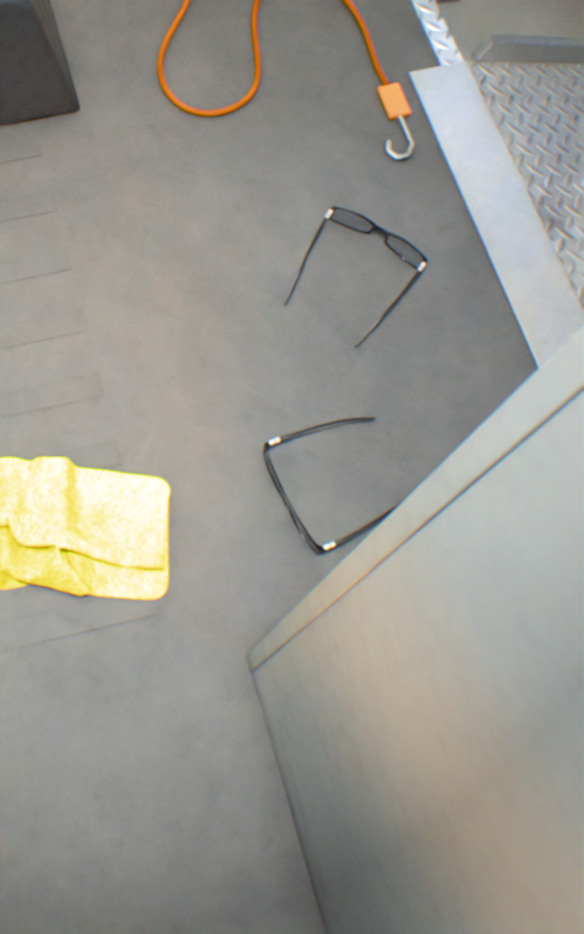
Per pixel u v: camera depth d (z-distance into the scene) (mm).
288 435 1351
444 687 671
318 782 1044
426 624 679
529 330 1434
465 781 668
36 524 1311
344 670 879
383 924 919
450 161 1544
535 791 573
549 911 586
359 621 814
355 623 824
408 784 778
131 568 1311
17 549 1315
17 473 1351
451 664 652
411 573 687
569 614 499
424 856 775
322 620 914
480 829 660
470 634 615
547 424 484
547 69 1666
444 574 635
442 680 672
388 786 826
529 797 582
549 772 552
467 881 700
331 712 945
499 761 611
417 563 673
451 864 723
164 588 1300
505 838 625
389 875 872
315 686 981
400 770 789
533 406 491
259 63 1615
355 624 825
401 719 764
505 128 1572
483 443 548
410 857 808
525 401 497
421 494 642
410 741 755
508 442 521
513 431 514
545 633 526
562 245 1493
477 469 561
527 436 505
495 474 544
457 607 626
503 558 554
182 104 1585
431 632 674
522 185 1526
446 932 762
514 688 573
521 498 522
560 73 1670
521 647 555
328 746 979
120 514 1334
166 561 1314
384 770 828
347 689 882
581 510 470
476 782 651
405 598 707
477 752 640
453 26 2372
